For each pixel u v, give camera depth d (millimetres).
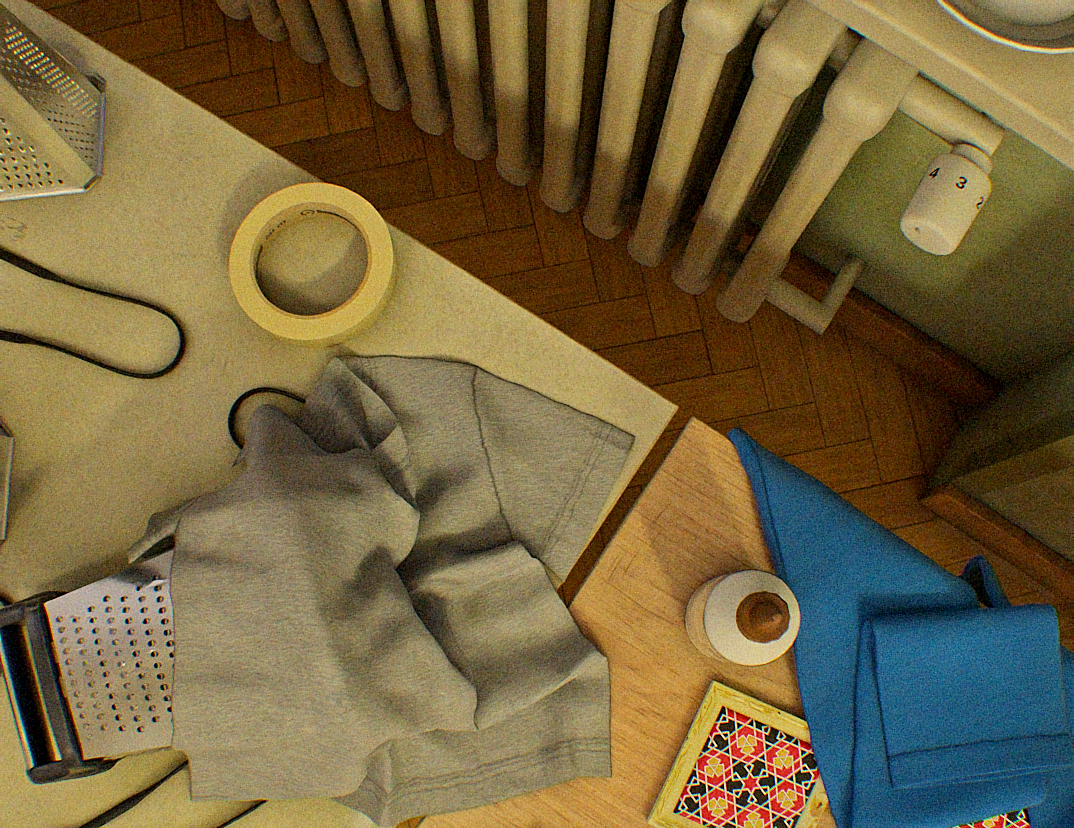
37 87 718
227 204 810
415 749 740
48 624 688
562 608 755
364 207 783
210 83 1596
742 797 734
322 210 792
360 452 740
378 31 1231
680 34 1029
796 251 1449
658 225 1247
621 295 1541
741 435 779
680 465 778
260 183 813
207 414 785
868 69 807
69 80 767
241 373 789
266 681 650
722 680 754
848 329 1524
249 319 796
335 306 797
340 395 775
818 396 1518
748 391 1519
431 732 742
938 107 823
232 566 663
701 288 1355
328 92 1592
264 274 801
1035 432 1168
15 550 769
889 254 1301
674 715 751
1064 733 732
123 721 671
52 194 809
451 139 1579
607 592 764
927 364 1463
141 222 808
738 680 754
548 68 1053
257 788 710
